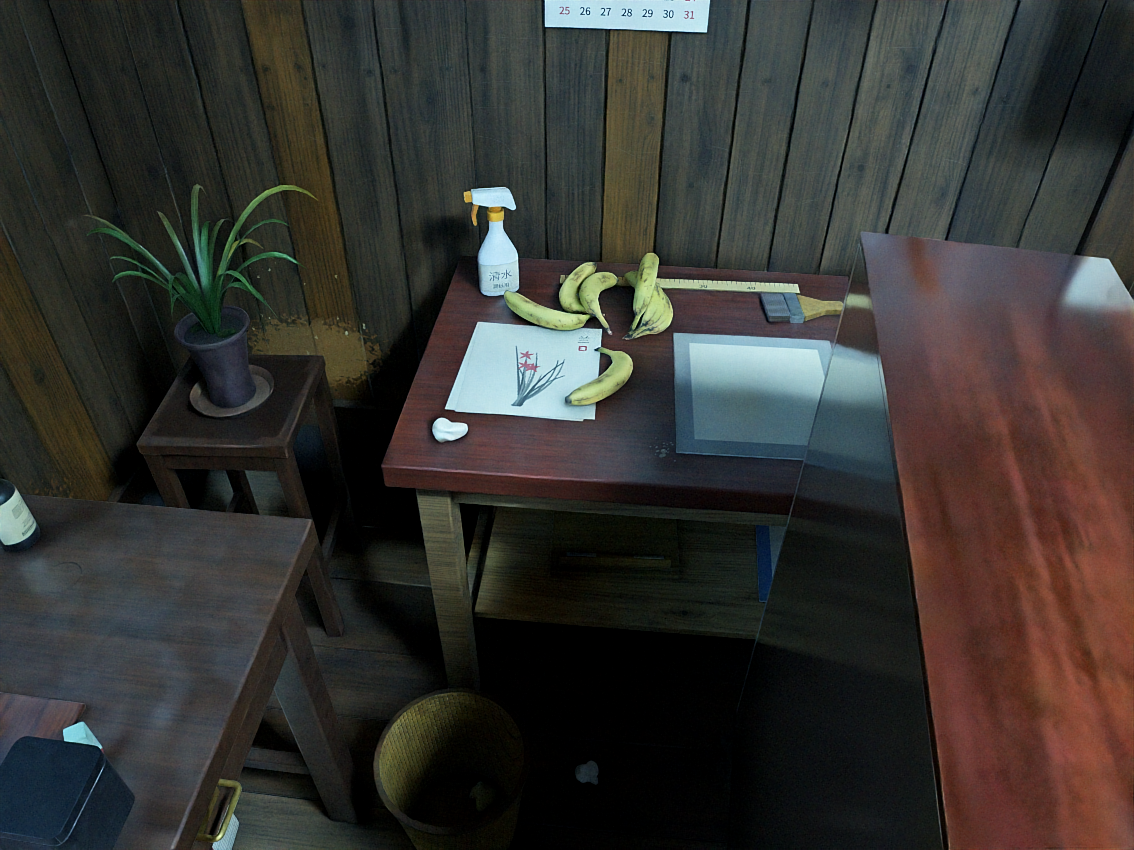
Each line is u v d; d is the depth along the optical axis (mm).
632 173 1721
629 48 1558
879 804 569
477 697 1577
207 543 1188
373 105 1680
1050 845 430
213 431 1613
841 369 959
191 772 929
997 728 482
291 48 1618
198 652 1050
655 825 1654
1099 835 433
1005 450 666
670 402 1463
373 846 1620
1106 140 1571
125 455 1994
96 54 1656
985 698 497
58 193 1683
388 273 1940
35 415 1665
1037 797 450
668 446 1377
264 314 2051
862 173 1670
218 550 1179
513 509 1962
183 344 1537
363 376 2151
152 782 919
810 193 1709
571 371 1526
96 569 1150
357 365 2130
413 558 2178
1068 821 439
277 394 1700
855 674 695
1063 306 829
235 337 1553
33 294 1637
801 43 1520
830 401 1007
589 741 1793
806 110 1600
